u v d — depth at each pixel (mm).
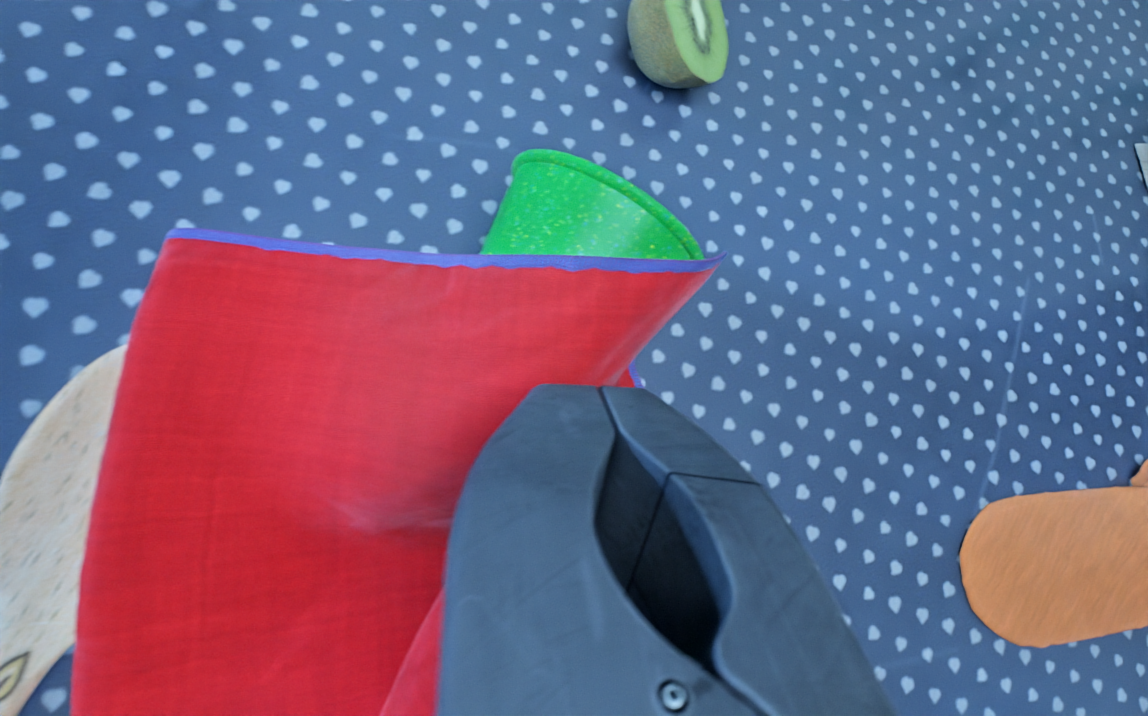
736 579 93
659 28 256
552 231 187
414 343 198
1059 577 298
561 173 190
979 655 279
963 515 293
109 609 181
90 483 194
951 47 359
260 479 201
